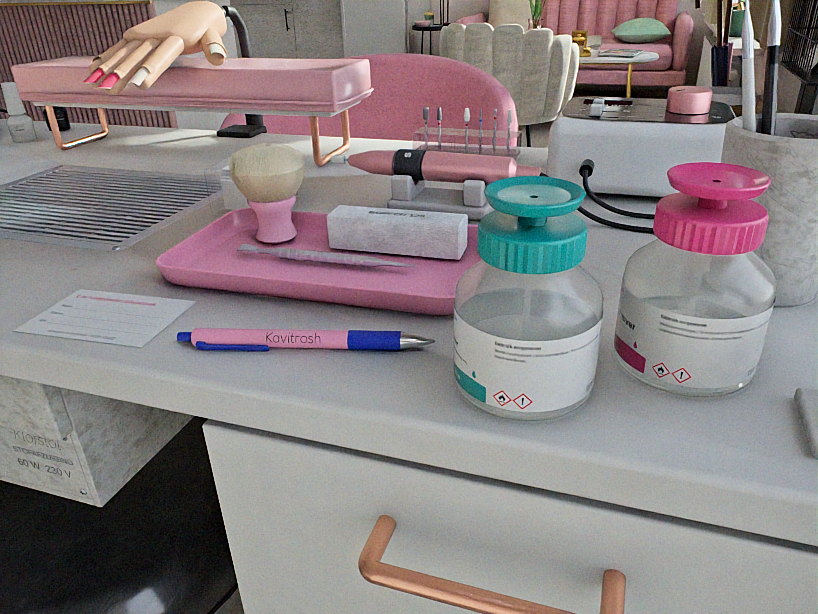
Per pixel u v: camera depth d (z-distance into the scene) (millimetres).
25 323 374
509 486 289
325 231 486
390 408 294
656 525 269
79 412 415
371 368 323
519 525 294
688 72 5161
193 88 648
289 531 351
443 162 505
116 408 446
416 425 285
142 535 568
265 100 628
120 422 451
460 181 509
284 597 381
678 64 4448
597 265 426
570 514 281
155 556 548
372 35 5222
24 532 573
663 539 271
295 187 451
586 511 278
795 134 378
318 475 323
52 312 386
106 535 568
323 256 428
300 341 337
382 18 5136
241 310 383
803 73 1489
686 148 501
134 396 338
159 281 423
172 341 353
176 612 534
